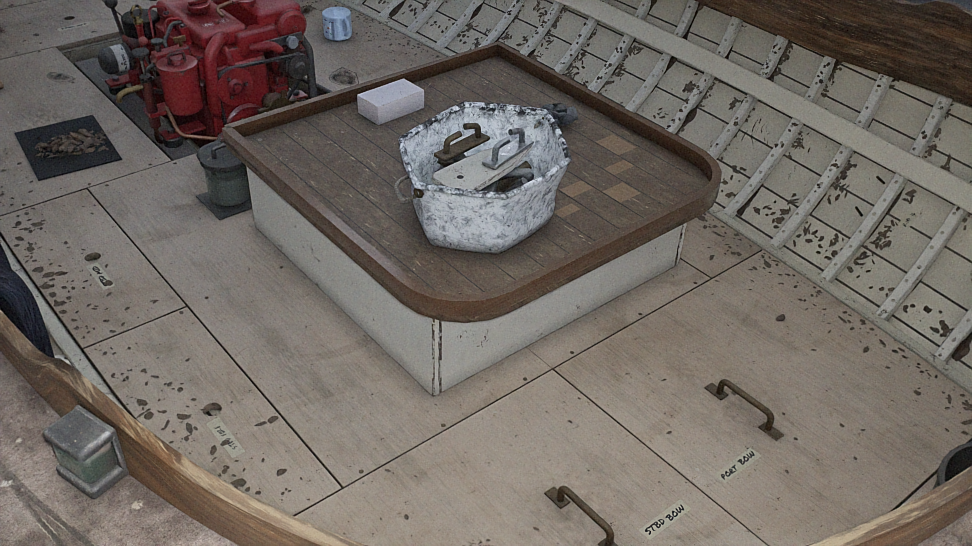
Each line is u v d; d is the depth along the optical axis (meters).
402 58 2.791
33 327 1.099
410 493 1.499
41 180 2.194
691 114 2.383
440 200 1.564
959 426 1.657
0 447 0.920
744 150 2.264
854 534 0.756
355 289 1.761
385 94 2.028
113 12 2.635
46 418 0.946
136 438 0.831
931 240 1.913
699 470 1.557
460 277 1.595
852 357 1.794
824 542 0.751
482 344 1.684
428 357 1.622
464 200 1.551
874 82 2.069
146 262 1.957
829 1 1.942
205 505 0.813
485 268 1.617
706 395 1.698
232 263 1.964
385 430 1.605
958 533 0.810
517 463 1.556
